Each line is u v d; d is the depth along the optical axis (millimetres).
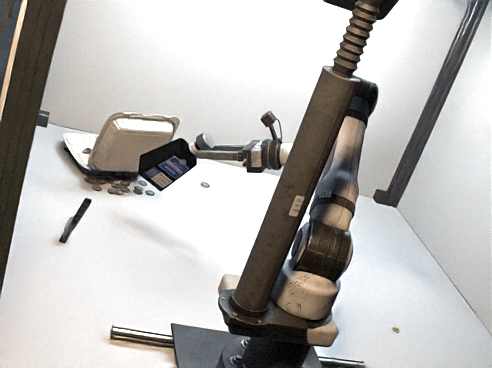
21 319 1178
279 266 1005
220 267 1571
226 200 1898
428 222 2089
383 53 2058
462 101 2041
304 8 1947
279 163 1496
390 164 2247
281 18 1949
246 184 2042
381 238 2019
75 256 1412
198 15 1900
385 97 2129
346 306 1600
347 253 1045
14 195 795
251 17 1931
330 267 1048
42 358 1110
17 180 787
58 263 1369
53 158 1773
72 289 1309
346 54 881
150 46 1915
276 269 1004
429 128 2164
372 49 2045
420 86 2134
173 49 1932
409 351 1511
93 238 1498
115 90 1955
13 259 1326
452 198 1995
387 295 1715
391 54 2064
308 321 1086
